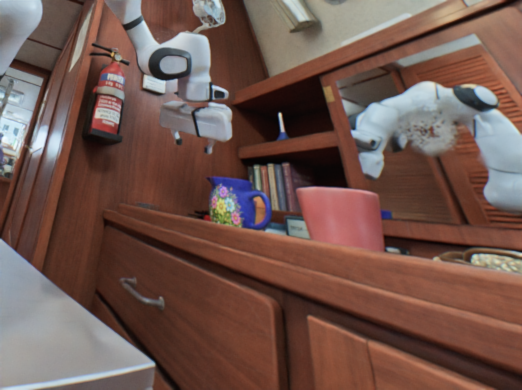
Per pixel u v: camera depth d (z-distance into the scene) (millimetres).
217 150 885
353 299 169
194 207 765
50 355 165
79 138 796
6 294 244
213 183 568
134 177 773
